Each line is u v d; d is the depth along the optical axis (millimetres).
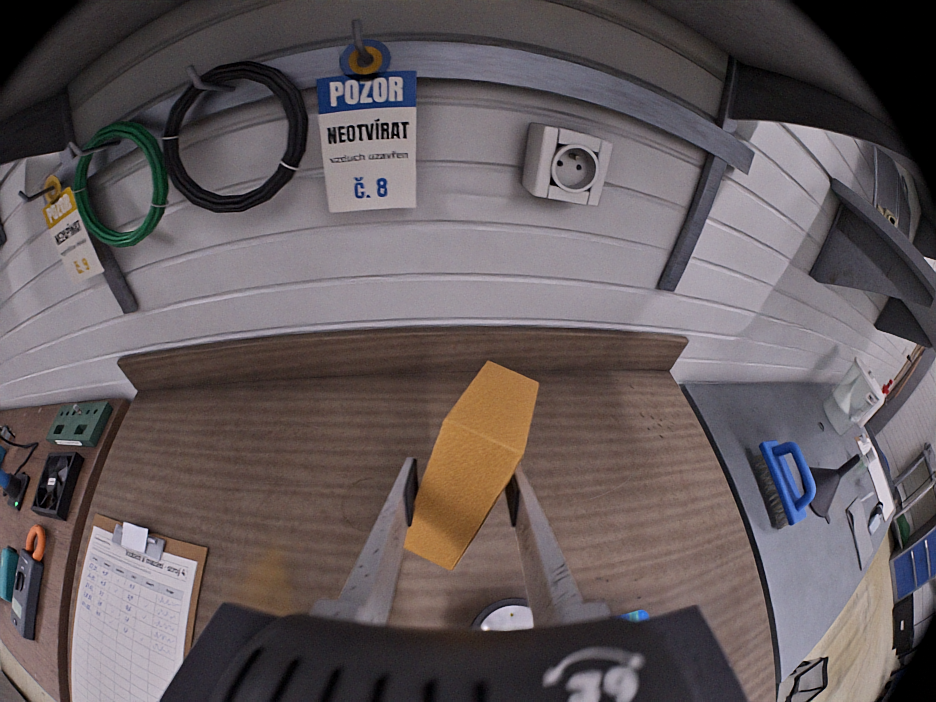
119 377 399
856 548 234
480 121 214
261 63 134
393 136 196
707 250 304
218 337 378
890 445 914
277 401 404
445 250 320
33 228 150
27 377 335
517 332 395
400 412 399
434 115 208
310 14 114
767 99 89
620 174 245
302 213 270
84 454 343
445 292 362
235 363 393
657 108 167
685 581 262
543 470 354
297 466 347
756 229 261
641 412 410
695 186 239
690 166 221
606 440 380
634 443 378
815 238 235
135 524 277
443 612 260
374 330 387
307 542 295
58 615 172
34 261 185
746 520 340
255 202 214
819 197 176
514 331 395
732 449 416
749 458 403
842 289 293
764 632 195
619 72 158
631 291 365
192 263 286
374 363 419
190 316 341
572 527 311
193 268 291
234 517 303
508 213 288
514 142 229
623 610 252
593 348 421
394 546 119
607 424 396
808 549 278
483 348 412
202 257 283
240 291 331
